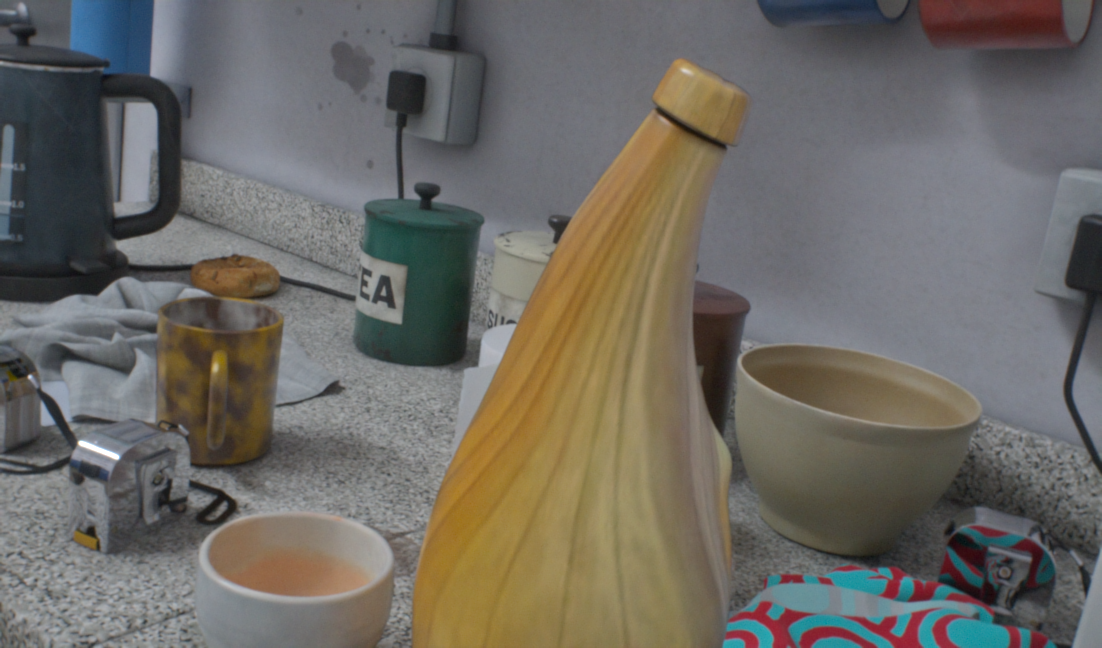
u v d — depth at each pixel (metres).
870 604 0.641
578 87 1.077
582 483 0.416
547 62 1.097
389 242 0.988
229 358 0.734
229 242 1.366
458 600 0.435
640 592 0.420
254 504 0.712
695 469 0.430
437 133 1.131
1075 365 0.756
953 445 0.716
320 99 1.314
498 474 0.427
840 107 0.913
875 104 0.895
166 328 0.736
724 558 0.445
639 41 1.028
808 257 0.947
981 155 0.847
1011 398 0.854
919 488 0.717
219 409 0.709
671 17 1.004
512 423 0.428
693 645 0.436
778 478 0.738
